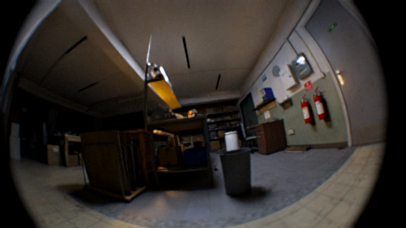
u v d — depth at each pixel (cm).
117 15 121.8
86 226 27.0
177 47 238.4
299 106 167.6
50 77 160.4
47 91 192.8
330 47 66.1
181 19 165.9
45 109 262.1
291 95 187.7
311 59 112.4
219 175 155.9
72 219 25.1
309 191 44.4
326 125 102.5
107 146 93.7
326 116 97.6
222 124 575.1
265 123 227.7
